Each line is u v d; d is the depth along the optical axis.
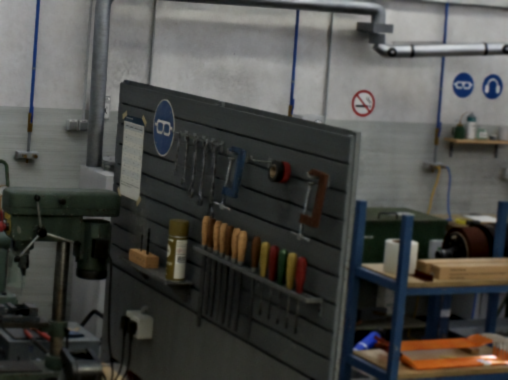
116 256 5.450
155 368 5.014
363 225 5.774
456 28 10.311
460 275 5.565
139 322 5.045
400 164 10.222
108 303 5.264
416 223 9.499
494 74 10.437
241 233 4.321
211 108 4.692
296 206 4.087
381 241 9.427
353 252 5.784
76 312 9.225
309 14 9.925
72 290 9.323
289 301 4.018
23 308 5.215
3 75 9.263
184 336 4.790
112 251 5.494
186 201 4.844
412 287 5.447
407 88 10.206
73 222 5.234
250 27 9.789
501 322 8.514
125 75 9.524
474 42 10.368
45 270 9.423
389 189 10.205
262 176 4.307
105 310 5.530
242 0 9.534
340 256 3.825
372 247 9.408
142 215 5.220
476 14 10.360
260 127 4.340
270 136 4.272
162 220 5.036
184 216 4.853
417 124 10.249
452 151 10.351
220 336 4.518
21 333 6.797
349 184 3.821
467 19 10.338
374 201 10.171
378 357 5.725
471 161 10.416
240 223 4.433
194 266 4.748
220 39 9.724
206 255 4.535
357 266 5.776
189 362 4.736
